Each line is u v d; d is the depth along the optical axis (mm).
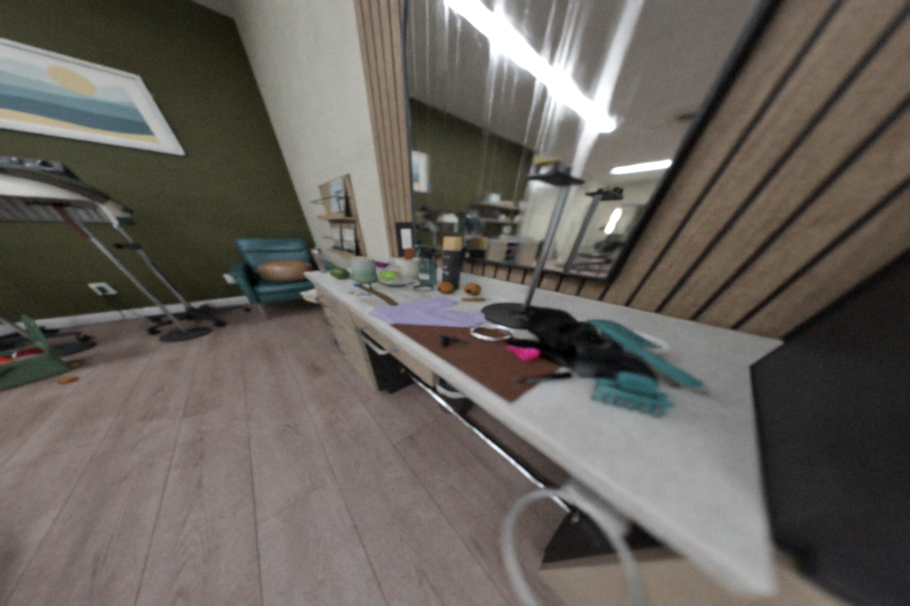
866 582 131
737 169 292
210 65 1415
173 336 1505
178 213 1657
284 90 1280
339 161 1151
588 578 335
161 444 793
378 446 811
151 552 535
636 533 279
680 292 383
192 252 1808
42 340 1053
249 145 1688
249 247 1893
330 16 758
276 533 574
